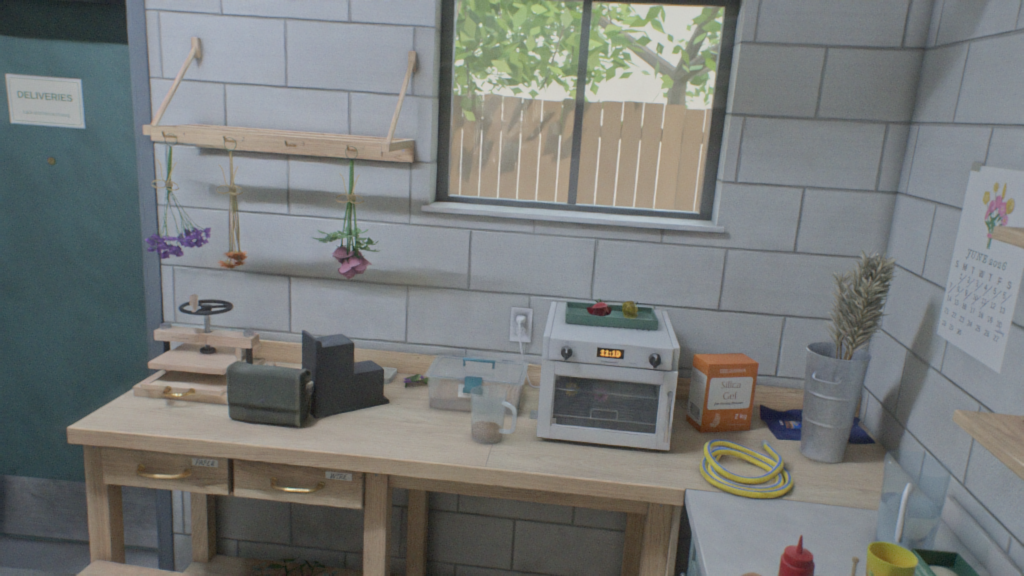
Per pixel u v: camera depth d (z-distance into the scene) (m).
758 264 2.344
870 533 1.724
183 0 2.350
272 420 2.072
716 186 2.399
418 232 2.438
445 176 2.497
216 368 2.204
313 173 2.431
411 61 2.293
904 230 2.182
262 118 2.408
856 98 2.206
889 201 2.261
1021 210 1.612
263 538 2.762
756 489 1.857
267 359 2.578
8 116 2.656
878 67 2.181
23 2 2.559
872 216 2.276
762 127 2.251
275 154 2.430
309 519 2.724
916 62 2.168
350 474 1.978
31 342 2.849
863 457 2.114
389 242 2.456
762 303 2.371
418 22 2.289
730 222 2.324
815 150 2.250
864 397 2.372
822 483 1.946
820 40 2.181
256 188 2.463
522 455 1.992
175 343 2.621
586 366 2.014
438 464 1.919
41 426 2.927
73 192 2.695
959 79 1.941
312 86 2.367
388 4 2.286
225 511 2.753
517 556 2.668
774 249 2.329
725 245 2.342
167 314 2.599
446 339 2.511
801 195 2.284
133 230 2.704
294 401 2.042
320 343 2.093
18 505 3.017
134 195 2.673
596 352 2.001
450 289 2.470
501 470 1.904
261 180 2.455
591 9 2.331
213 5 2.344
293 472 1.995
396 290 2.491
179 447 1.987
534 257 2.415
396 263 2.470
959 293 1.836
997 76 1.763
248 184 2.462
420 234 2.439
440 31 2.381
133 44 2.386
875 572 1.404
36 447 2.950
